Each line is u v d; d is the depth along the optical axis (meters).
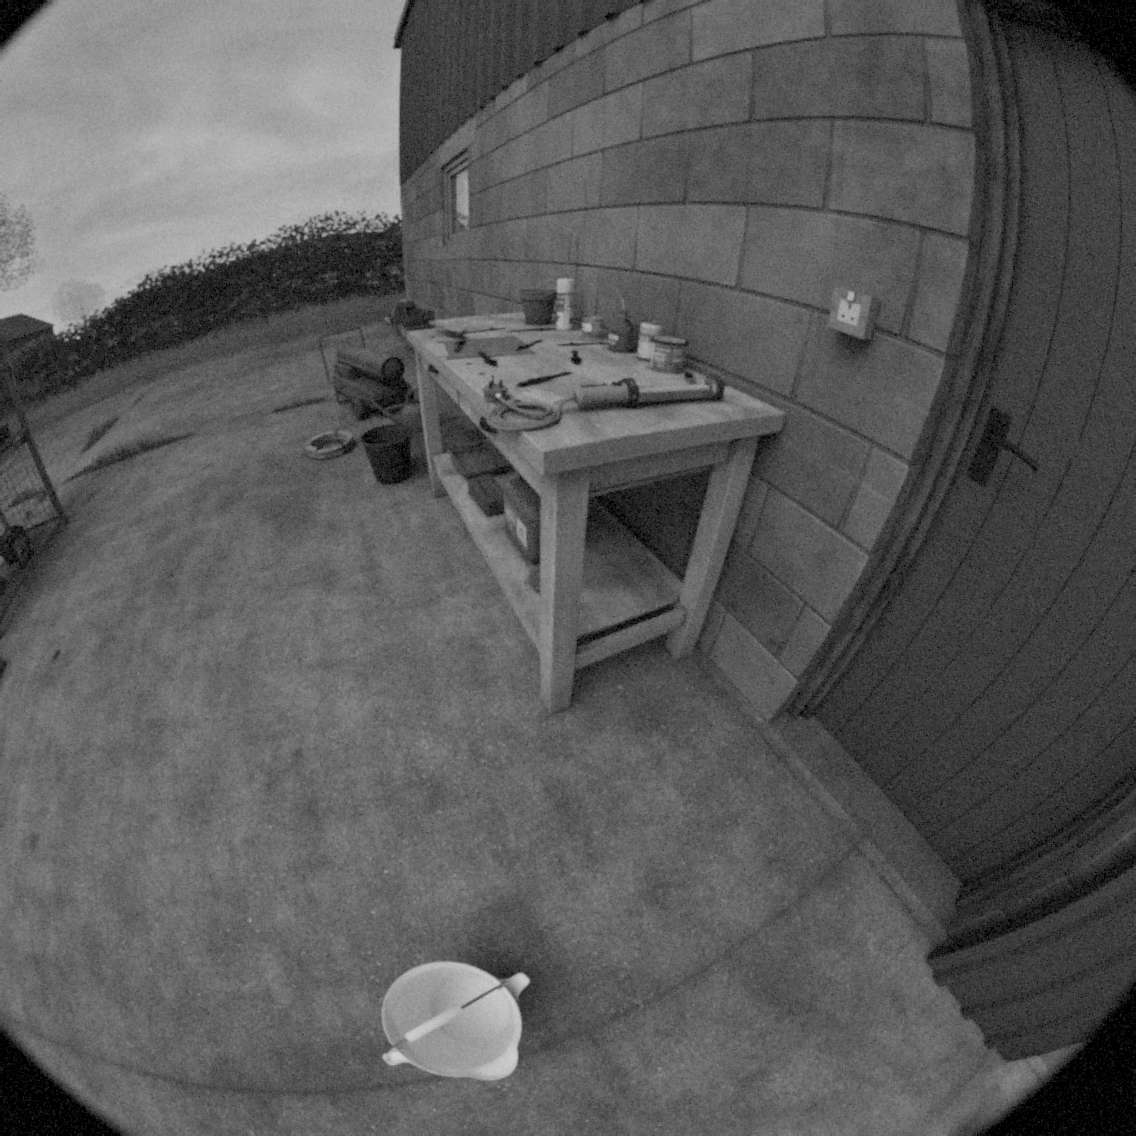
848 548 0.868
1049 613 0.519
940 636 0.791
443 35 1.856
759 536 1.122
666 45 0.715
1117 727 0.324
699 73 0.699
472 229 2.420
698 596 1.256
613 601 1.328
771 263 0.823
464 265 2.729
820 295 0.747
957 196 0.389
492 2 1.208
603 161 1.178
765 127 0.652
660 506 1.510
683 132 0.857
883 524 0.773
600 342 1.414
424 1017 0.537
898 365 0.646
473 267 2.578
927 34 0.202
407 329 1.631
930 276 0.515
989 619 0.664
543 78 1.239
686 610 1.321
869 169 0.511
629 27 0.765
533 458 0.748
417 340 1.489
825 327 0.767
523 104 1.442
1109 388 0.317
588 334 1.423
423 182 3.216
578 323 1.660
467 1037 0.525
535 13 1.021
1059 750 0.464
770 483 1.048
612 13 0.773
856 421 0.773
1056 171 0.218
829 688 1.117
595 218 1.336
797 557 1.015
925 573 0.814
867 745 1.026
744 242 0.868
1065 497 0.463
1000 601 0.635
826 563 0.935
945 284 0.495
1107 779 0.315
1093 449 0.383
